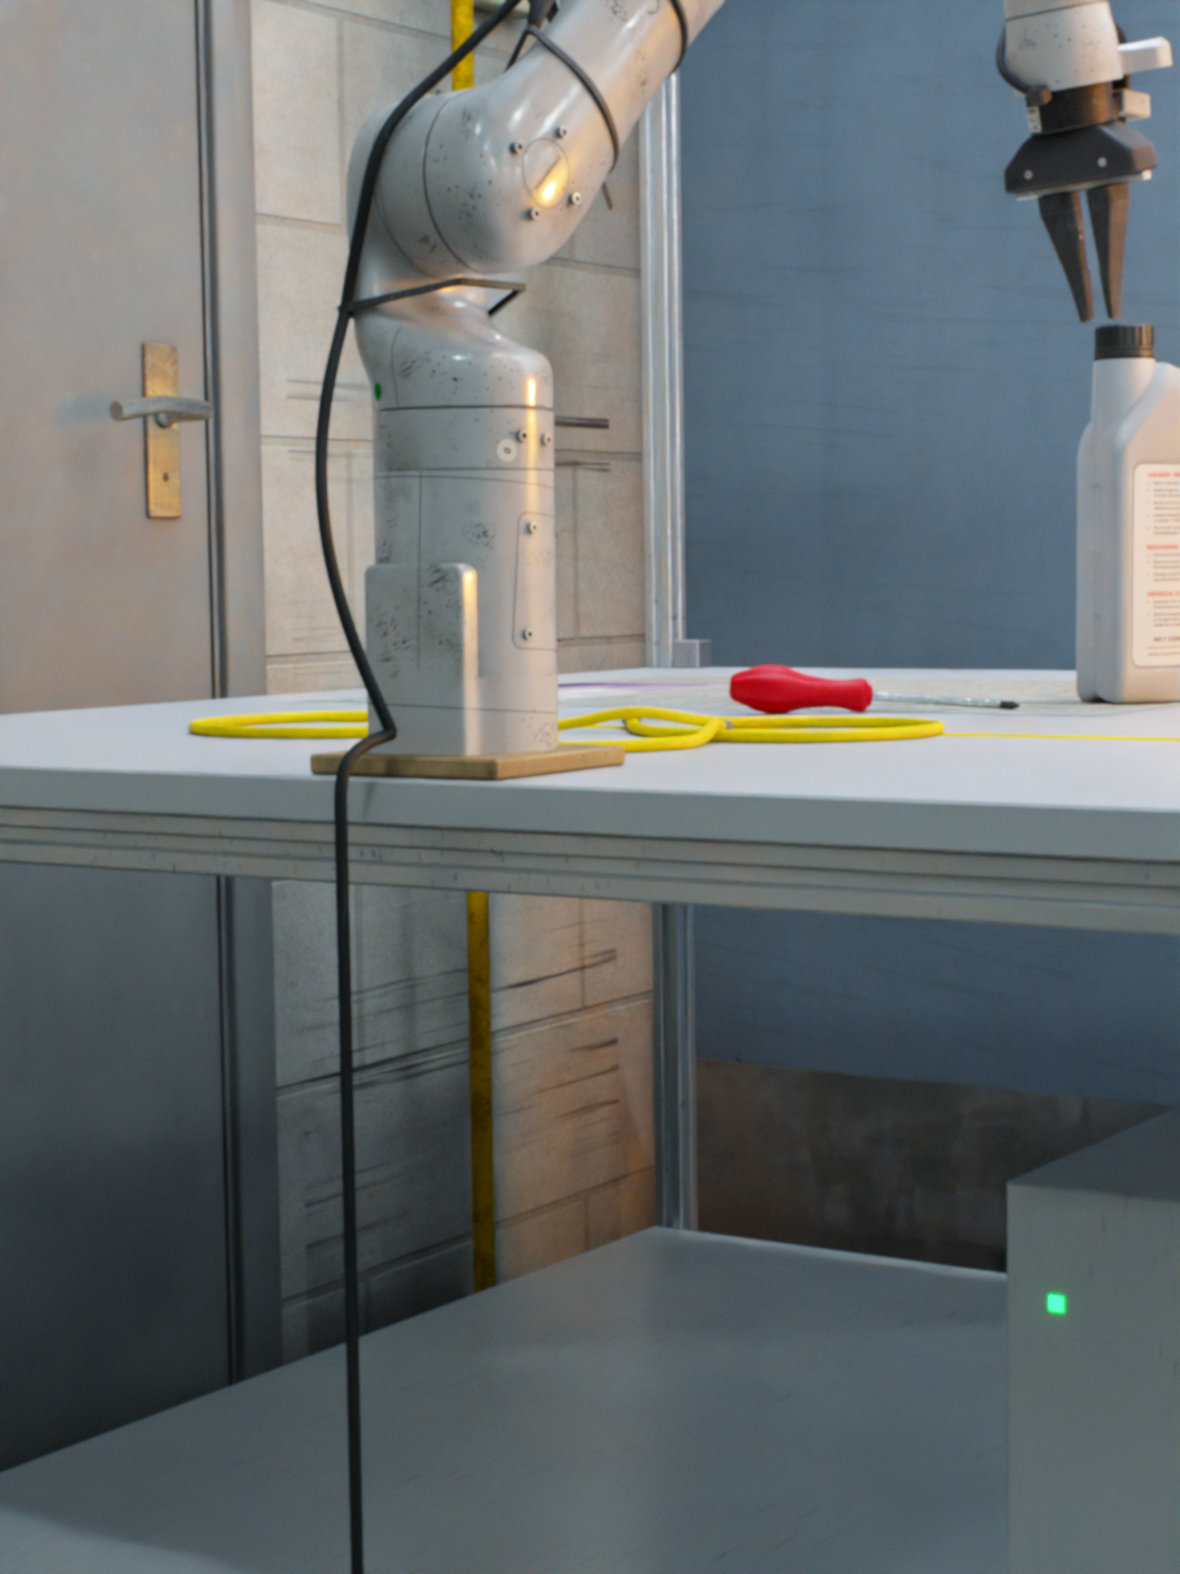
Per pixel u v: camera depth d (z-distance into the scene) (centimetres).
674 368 280.5
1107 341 199.0
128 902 248.0
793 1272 266.1
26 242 234.9
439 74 142.3
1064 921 122.9
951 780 135.4
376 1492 204.8
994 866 124.5
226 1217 260.9
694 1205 285.8
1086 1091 295.0
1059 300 290.2
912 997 305.8
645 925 321.6
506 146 139.1
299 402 265.8
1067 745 159.0
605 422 311.3
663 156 277.2
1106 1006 293.0
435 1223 288.5
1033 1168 298.9
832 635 308.2
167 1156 253.4
